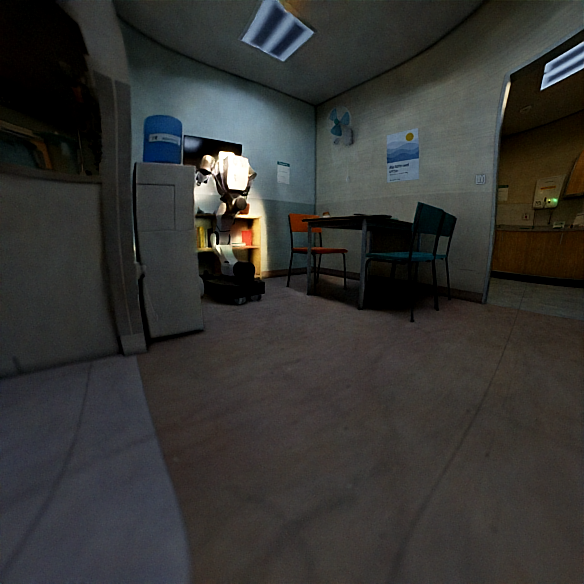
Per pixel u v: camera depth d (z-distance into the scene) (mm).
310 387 920
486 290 2036
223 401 817
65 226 863
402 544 360
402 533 375
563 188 3174
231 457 574
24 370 843
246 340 1352
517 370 913
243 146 2846
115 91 848
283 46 2086
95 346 1014
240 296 2037
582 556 380
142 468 498
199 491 460
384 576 326
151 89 2049
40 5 926
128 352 1088
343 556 345
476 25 1757
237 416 744
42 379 808
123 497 427
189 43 2014
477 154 1899
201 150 2472
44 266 836
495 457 516
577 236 2799
